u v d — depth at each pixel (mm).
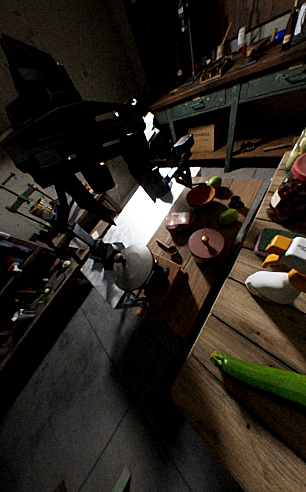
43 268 1582
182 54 1176
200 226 459
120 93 1556
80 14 1050
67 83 126
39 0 870
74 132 118
